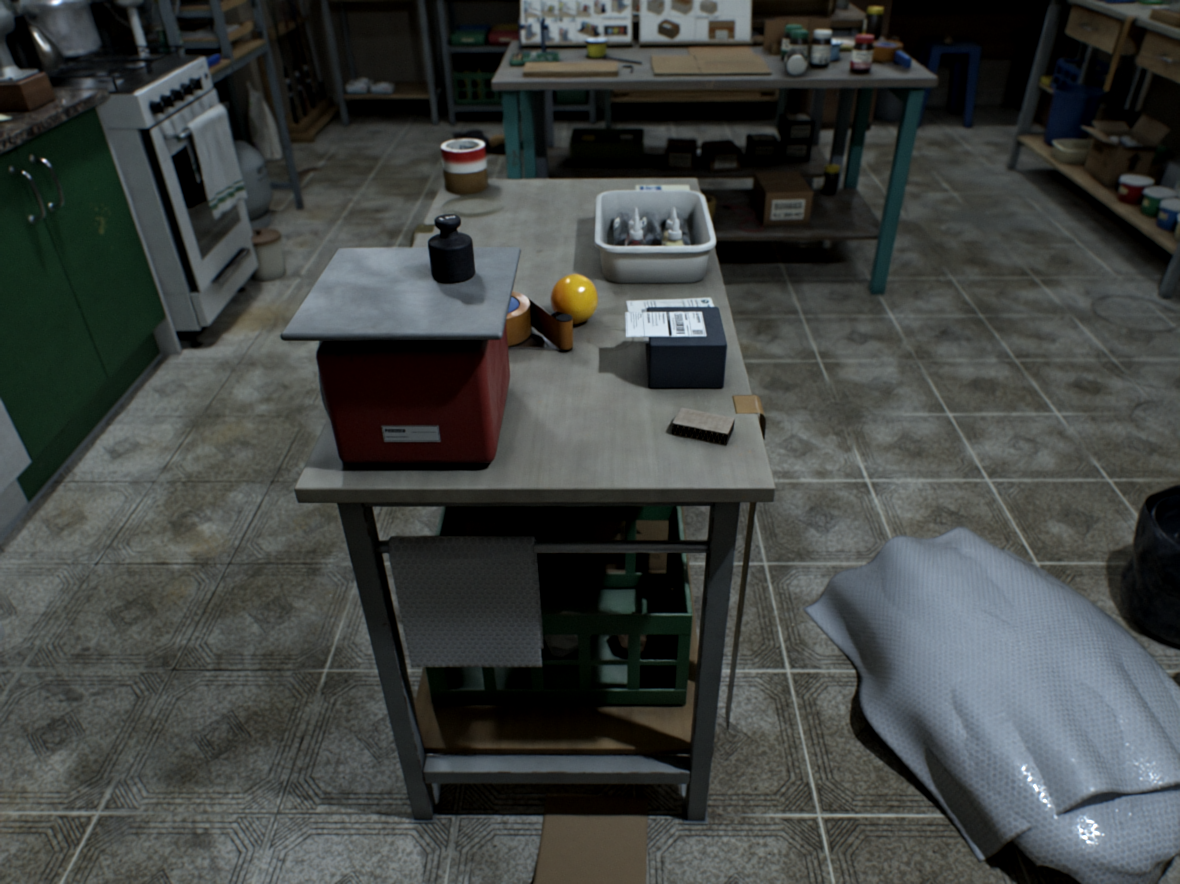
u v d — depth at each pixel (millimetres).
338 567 2097
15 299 2152
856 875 1463
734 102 5624
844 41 3321
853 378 2803
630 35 3265
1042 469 2392
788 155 3965
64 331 2344
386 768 1641
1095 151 3848
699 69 2936
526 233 1737
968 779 1478
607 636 1673
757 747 1671
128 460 2469
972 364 2869
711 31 3259
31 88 2257
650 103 5632
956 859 1484
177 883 1463
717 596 1211
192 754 1670
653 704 1550
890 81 2823
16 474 2154
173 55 2918
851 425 2579
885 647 1698
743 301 3275
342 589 2035
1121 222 3900
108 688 1803
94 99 2417
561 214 1823
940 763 1534
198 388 2791
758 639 1895
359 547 1163
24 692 1796
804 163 3945
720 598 1213
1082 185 3803
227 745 1686
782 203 3263
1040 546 2133
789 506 2270
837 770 1628
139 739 1699
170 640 1910
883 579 1847
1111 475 2366
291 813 1568
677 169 3892
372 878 1467
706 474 1074
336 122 5420
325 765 1647
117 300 2596
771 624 1931
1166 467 2394
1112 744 1443
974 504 2270
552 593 1770
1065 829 1369
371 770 1638
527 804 1577
